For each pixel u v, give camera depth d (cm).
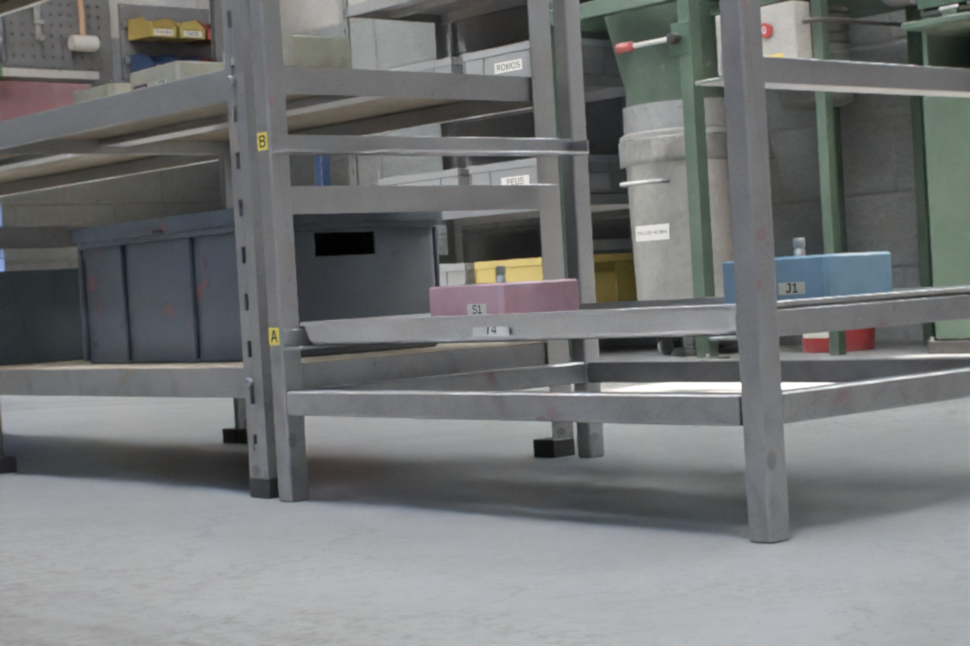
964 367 159.6
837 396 145.3
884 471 184.4
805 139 504.6
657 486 182.8
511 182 538.1
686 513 160.6
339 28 661.5
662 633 107.0
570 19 215.5
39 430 328.1
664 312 148.7
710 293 451.6
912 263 480.2
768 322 139.9
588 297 216.3
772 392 140.0
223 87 194.9
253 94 191.9
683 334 148.0
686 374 203.6
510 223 597.8
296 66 196.4
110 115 213.1
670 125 472.2
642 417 148.9
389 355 203.9
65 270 261.7
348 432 279.8
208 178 690.8
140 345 227.2
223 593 131.2
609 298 534.0
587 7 475.3
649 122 475.6
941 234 411.6
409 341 174.8
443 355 208.7
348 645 108.9
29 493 213.2
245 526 169.7
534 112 218.5
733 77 139.7
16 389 234.7
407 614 118.3
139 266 226.3
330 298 216.1
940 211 411.4
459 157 615.3
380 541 154.0
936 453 198.9
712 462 203.2
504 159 598.3
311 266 214.4
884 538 139.2
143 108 207.5
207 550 154.7
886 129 484.1
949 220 409.8
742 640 103.6
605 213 564.6
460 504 177.3
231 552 152.6
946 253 410.9
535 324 160.6
